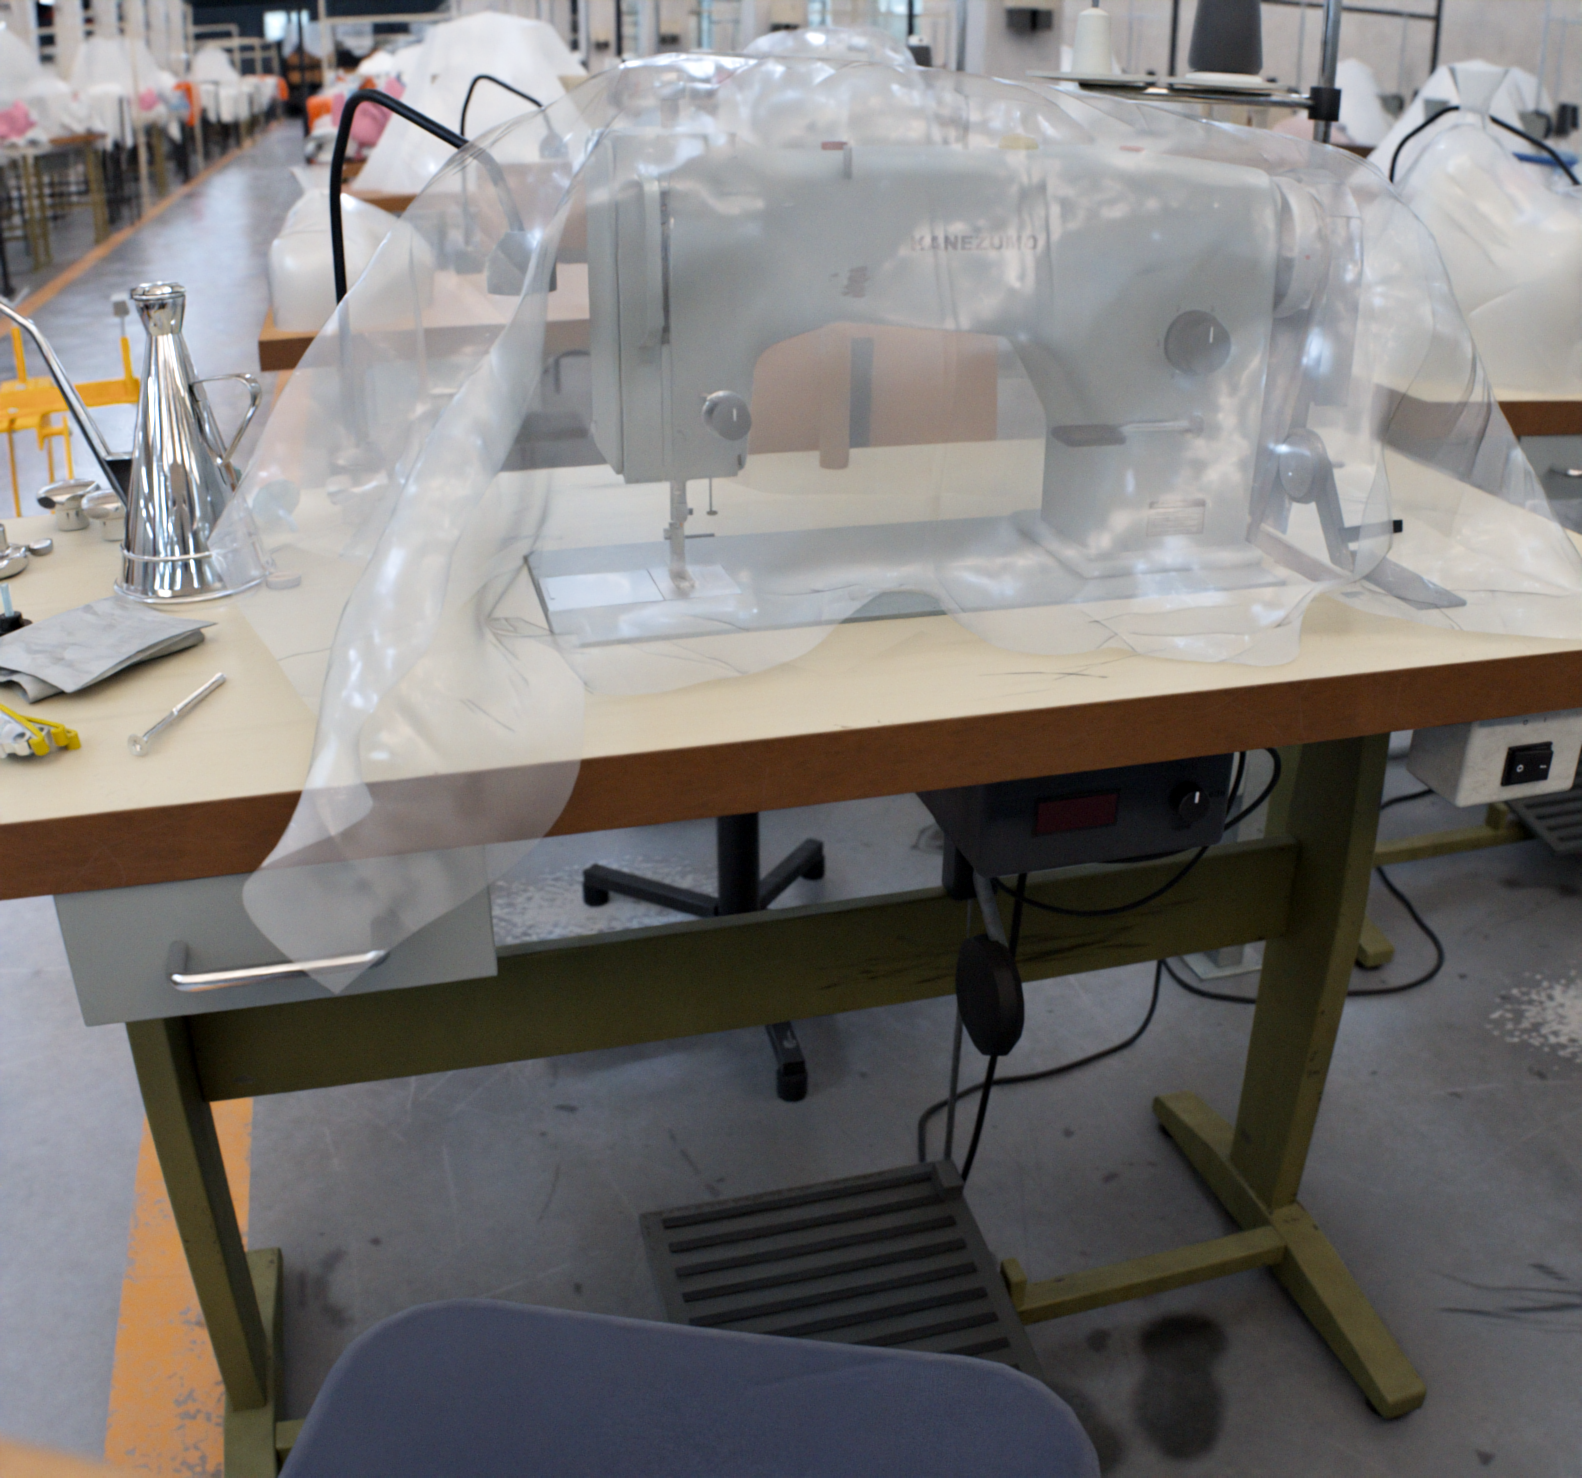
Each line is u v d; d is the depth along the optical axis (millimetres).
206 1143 1127
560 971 1180
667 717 783
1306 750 1313
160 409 915
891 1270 1318
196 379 929
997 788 897
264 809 702
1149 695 815
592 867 2074
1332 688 846
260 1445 1171
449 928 757
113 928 707
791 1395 705
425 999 1157
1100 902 1299
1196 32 1145
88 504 1042
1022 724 798
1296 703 843
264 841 709
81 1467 198
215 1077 1135
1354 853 1269
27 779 711
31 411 2773
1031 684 827
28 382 3042
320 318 1861
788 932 1223
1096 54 1118
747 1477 660
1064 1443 677
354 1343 731
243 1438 1175
